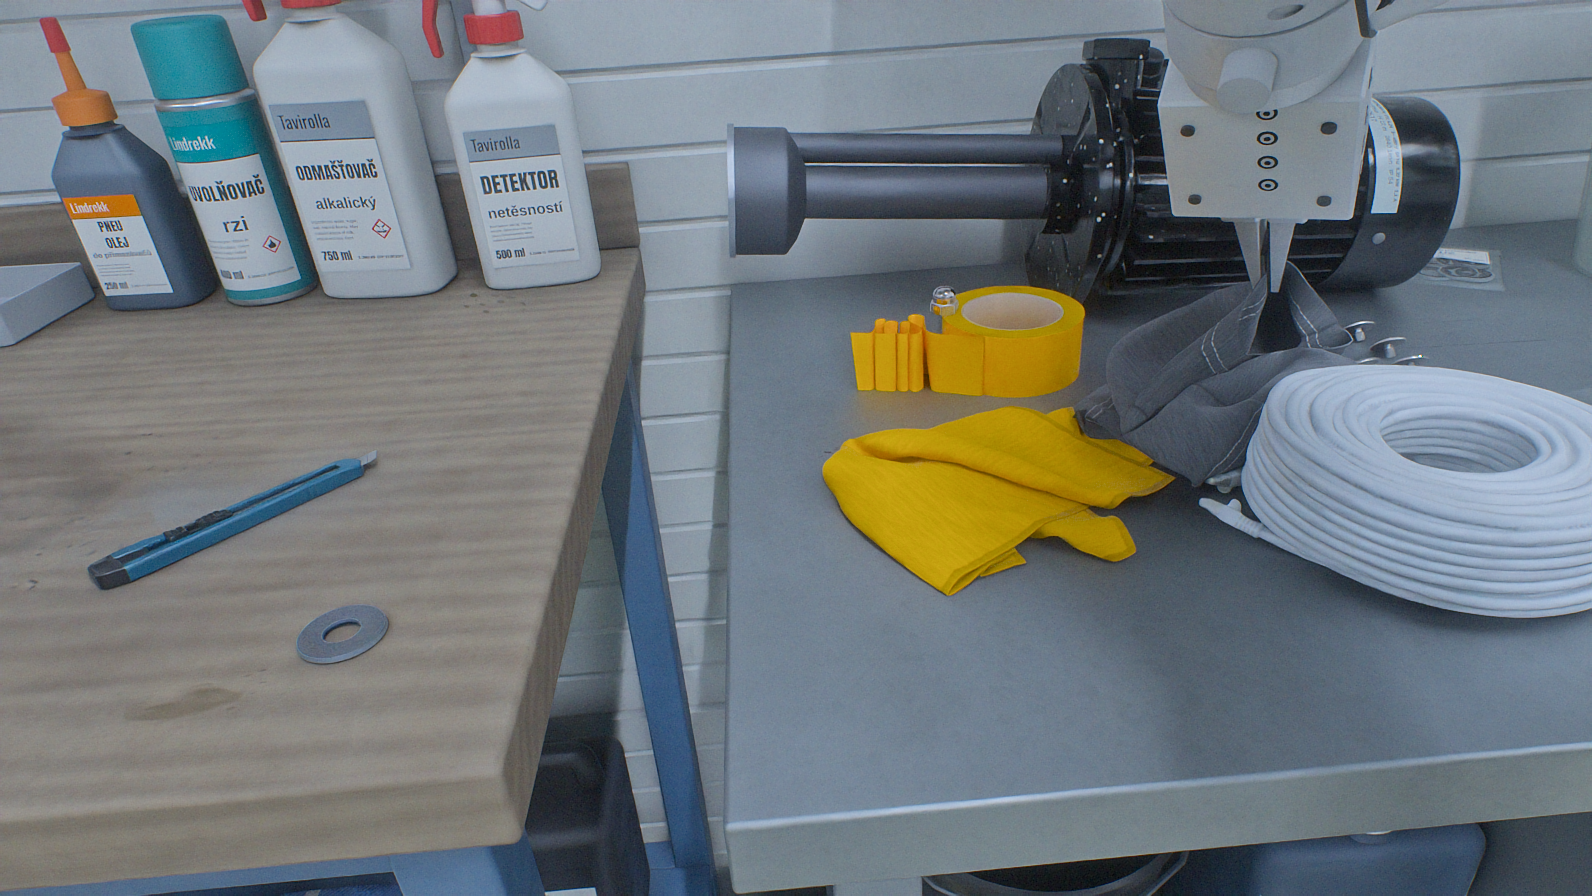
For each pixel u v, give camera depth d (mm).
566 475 513
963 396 651
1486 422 491
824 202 703
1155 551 493
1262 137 415
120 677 395
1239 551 489
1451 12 804
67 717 376
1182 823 378
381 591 434
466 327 701
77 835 342
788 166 673
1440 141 679
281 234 752
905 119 816
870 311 789
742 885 379
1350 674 411
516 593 428
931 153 705
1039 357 632
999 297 694
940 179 706
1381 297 754
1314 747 379
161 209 738
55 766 354
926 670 429
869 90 802
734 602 477
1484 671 408
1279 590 461
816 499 553
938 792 371
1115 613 454
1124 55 679
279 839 350
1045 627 448
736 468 587
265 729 365
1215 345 532
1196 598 460
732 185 668
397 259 743
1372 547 434
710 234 853
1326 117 396
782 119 809
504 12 688
